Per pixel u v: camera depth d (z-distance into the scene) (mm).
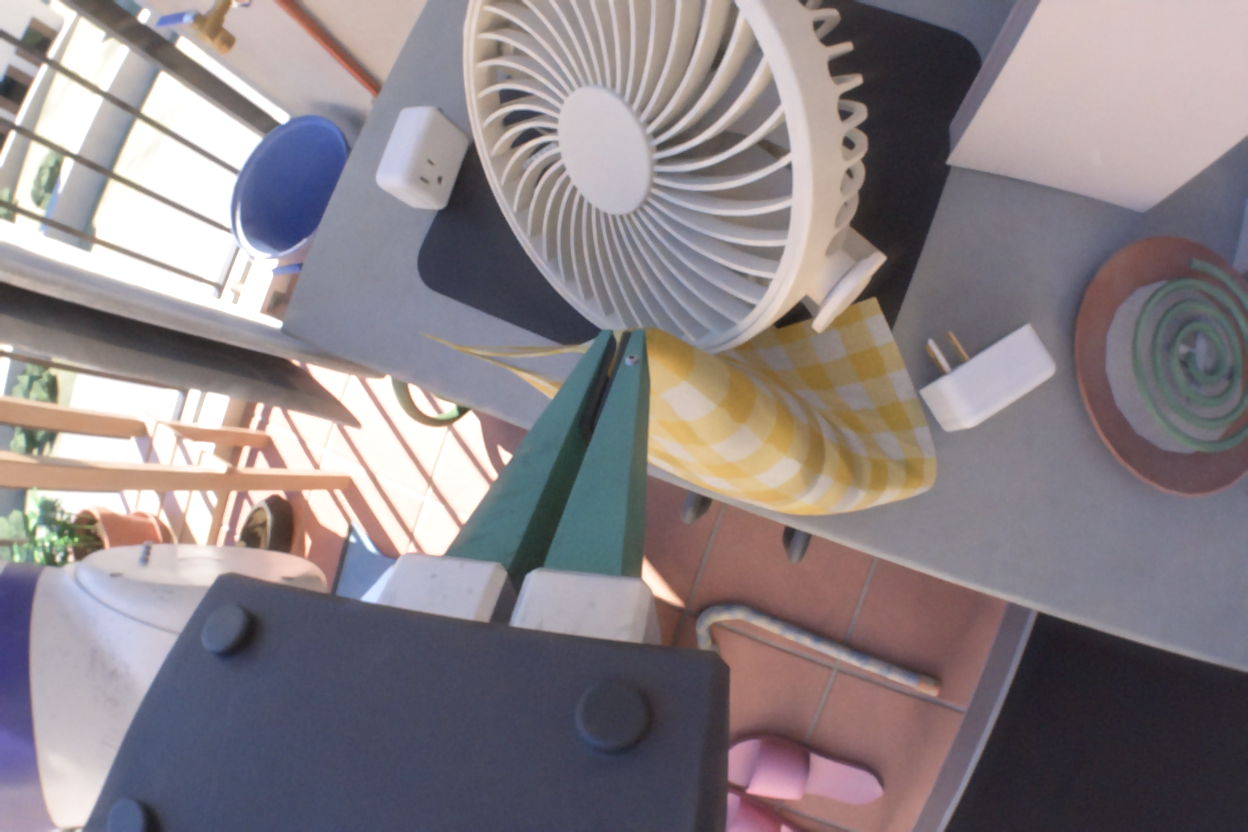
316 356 415
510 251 367
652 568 938
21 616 200
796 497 243
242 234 931
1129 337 284
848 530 309
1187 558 266
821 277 167
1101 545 279
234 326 367
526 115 379
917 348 314
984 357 265
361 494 1062
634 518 99
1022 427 297
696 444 199
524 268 363
